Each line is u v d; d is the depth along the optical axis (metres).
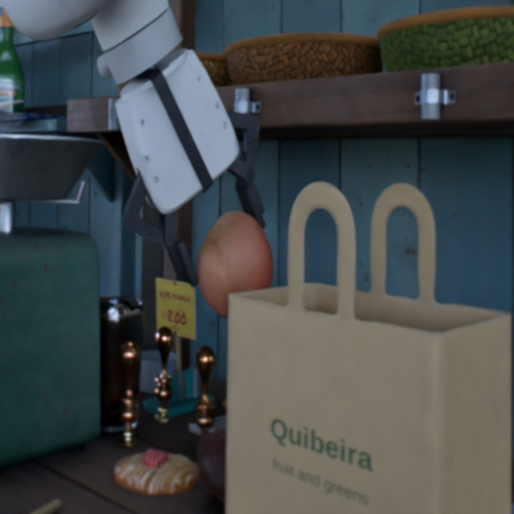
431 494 0.505
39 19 0.661
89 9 0.655
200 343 1.533
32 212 1.991
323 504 0.567
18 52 2.072
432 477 0.506
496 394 0.570
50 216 1.931
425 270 0.646
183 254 0.760
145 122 0.736
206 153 0.757
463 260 1.145
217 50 1.532
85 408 0.941
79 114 1.194
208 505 0.809
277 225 1.404
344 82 0.842
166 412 1.074
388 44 0.852
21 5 0.659
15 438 0.870
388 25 0.845
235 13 1.501
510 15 0.750
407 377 0.522
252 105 0.931
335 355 0.564
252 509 0.616
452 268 1.157
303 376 0.584
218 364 1.501
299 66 0.932
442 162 1.176
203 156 0.756
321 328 0.574
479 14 0.759
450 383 0.517
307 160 1.361
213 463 0.792
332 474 0.562
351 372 0.554
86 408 0.942
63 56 1.919
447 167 1.170
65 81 1.908
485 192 1.125
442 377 0.509
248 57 0.976
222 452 0.793
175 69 0.730
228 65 1.035
